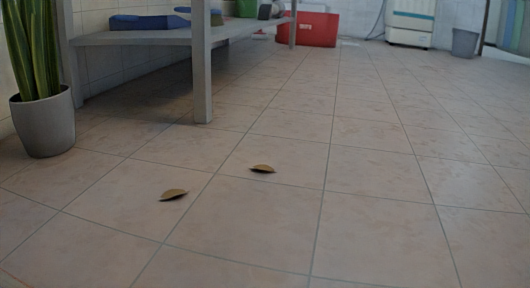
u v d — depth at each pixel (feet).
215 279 1.162
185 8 2.864
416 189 1.795
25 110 1.742
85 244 1.262
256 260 1.269
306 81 4.127
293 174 1.931
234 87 3.720
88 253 1.215
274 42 7.907
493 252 1.261
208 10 2.297
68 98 1.986
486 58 9.379
